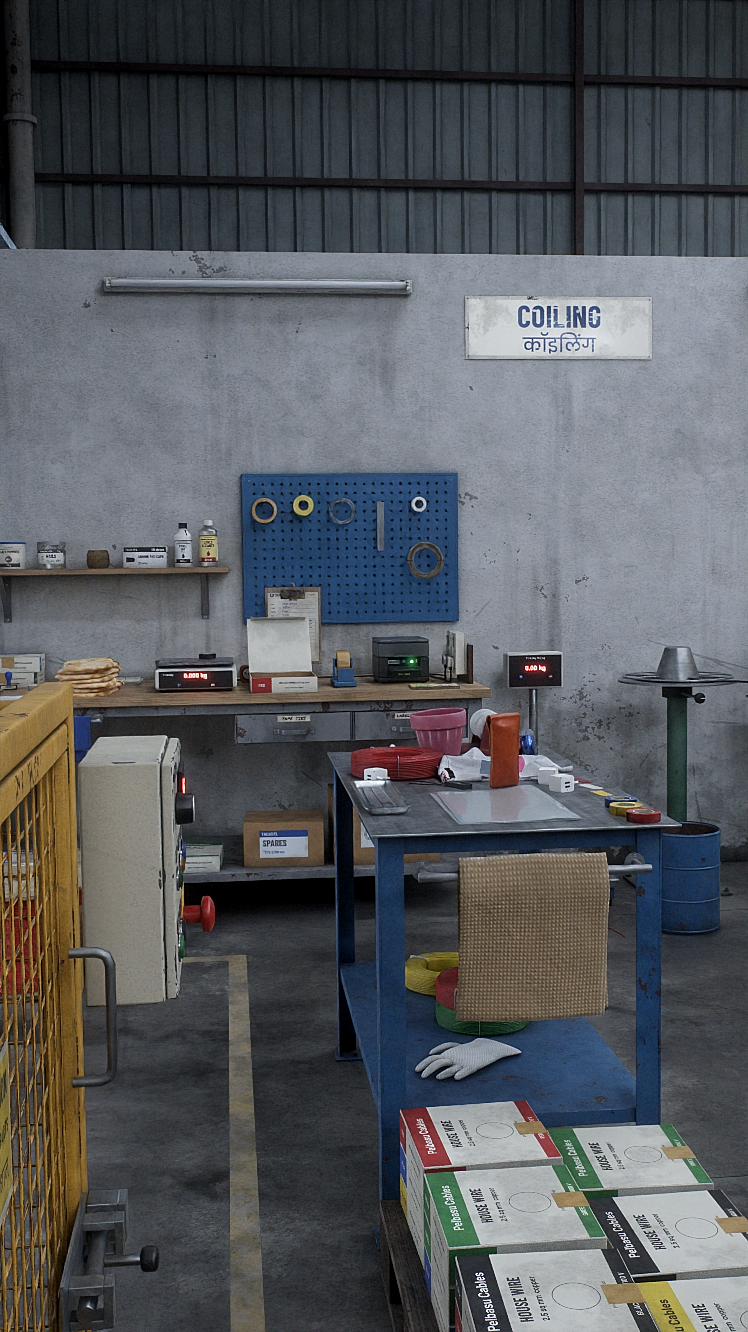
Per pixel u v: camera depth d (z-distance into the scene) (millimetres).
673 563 5653
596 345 5544
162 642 5449
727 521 5665
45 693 1131
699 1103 3220
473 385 5506
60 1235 1176
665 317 5570
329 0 9222
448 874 2420
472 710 4872
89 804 1266
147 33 9093
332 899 5222
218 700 4740
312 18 9219
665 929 4682
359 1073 3438
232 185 9245
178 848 1360
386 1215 2396
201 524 5430
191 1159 2953
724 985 4106
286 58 9220
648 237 9584
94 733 5447
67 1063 1207
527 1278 1848
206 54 9142
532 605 5602
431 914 4980
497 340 5498
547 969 2426
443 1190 2110
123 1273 2481
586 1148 2388
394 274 5437
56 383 5327
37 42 9030
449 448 5515
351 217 9335
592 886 2428
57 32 9046
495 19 9329
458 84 9358
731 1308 1873
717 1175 2843
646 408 5591
